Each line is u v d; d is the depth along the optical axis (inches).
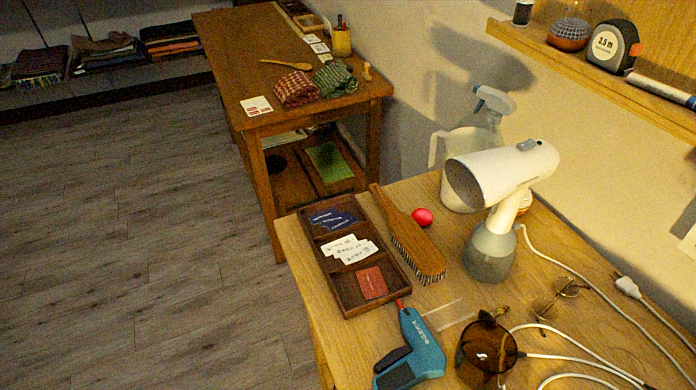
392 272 29.00
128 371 55.91
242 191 83.26
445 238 31.54
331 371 24.19
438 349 23.84
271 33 69.08
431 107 48.16
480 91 32.54
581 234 32.31
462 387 23.17
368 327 26.07
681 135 19.26
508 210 24.90
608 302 27.03
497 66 35.75
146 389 54.05
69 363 56.92
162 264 69.62
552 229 32.02
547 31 28.10
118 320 61.79
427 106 48.96
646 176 25.95
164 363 56.65
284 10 77.01
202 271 68.35
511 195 23.95
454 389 23.10
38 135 100.29
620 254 29.45
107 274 68.27
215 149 94.41
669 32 21.80
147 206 80.48
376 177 65.31
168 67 111.80
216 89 116.27
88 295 65.24
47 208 80.62
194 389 53.93
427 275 27.70
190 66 113.99
